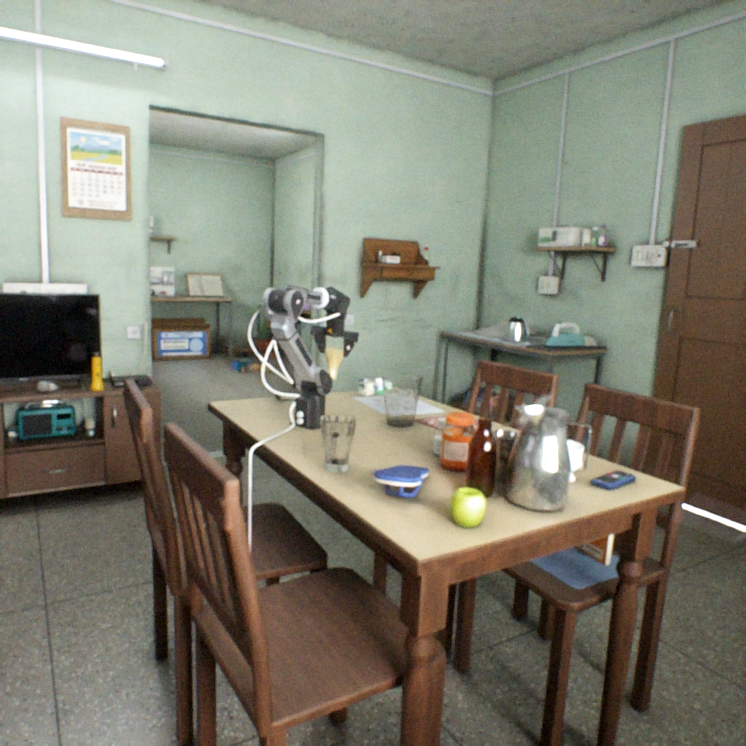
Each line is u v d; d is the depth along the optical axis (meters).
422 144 4.118
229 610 1.071
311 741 1.501
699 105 3.067
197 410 4.851
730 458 2.980
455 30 3.495
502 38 3.580
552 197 3.946
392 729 1.553
